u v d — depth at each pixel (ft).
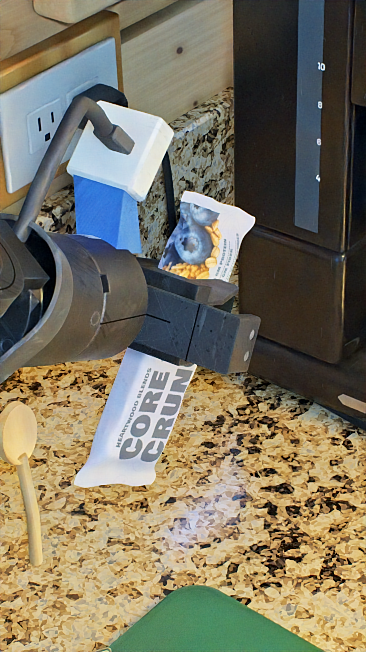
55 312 1.862
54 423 3.004
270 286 2.893
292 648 2.447
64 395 3.084
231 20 3.608
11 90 2.938
